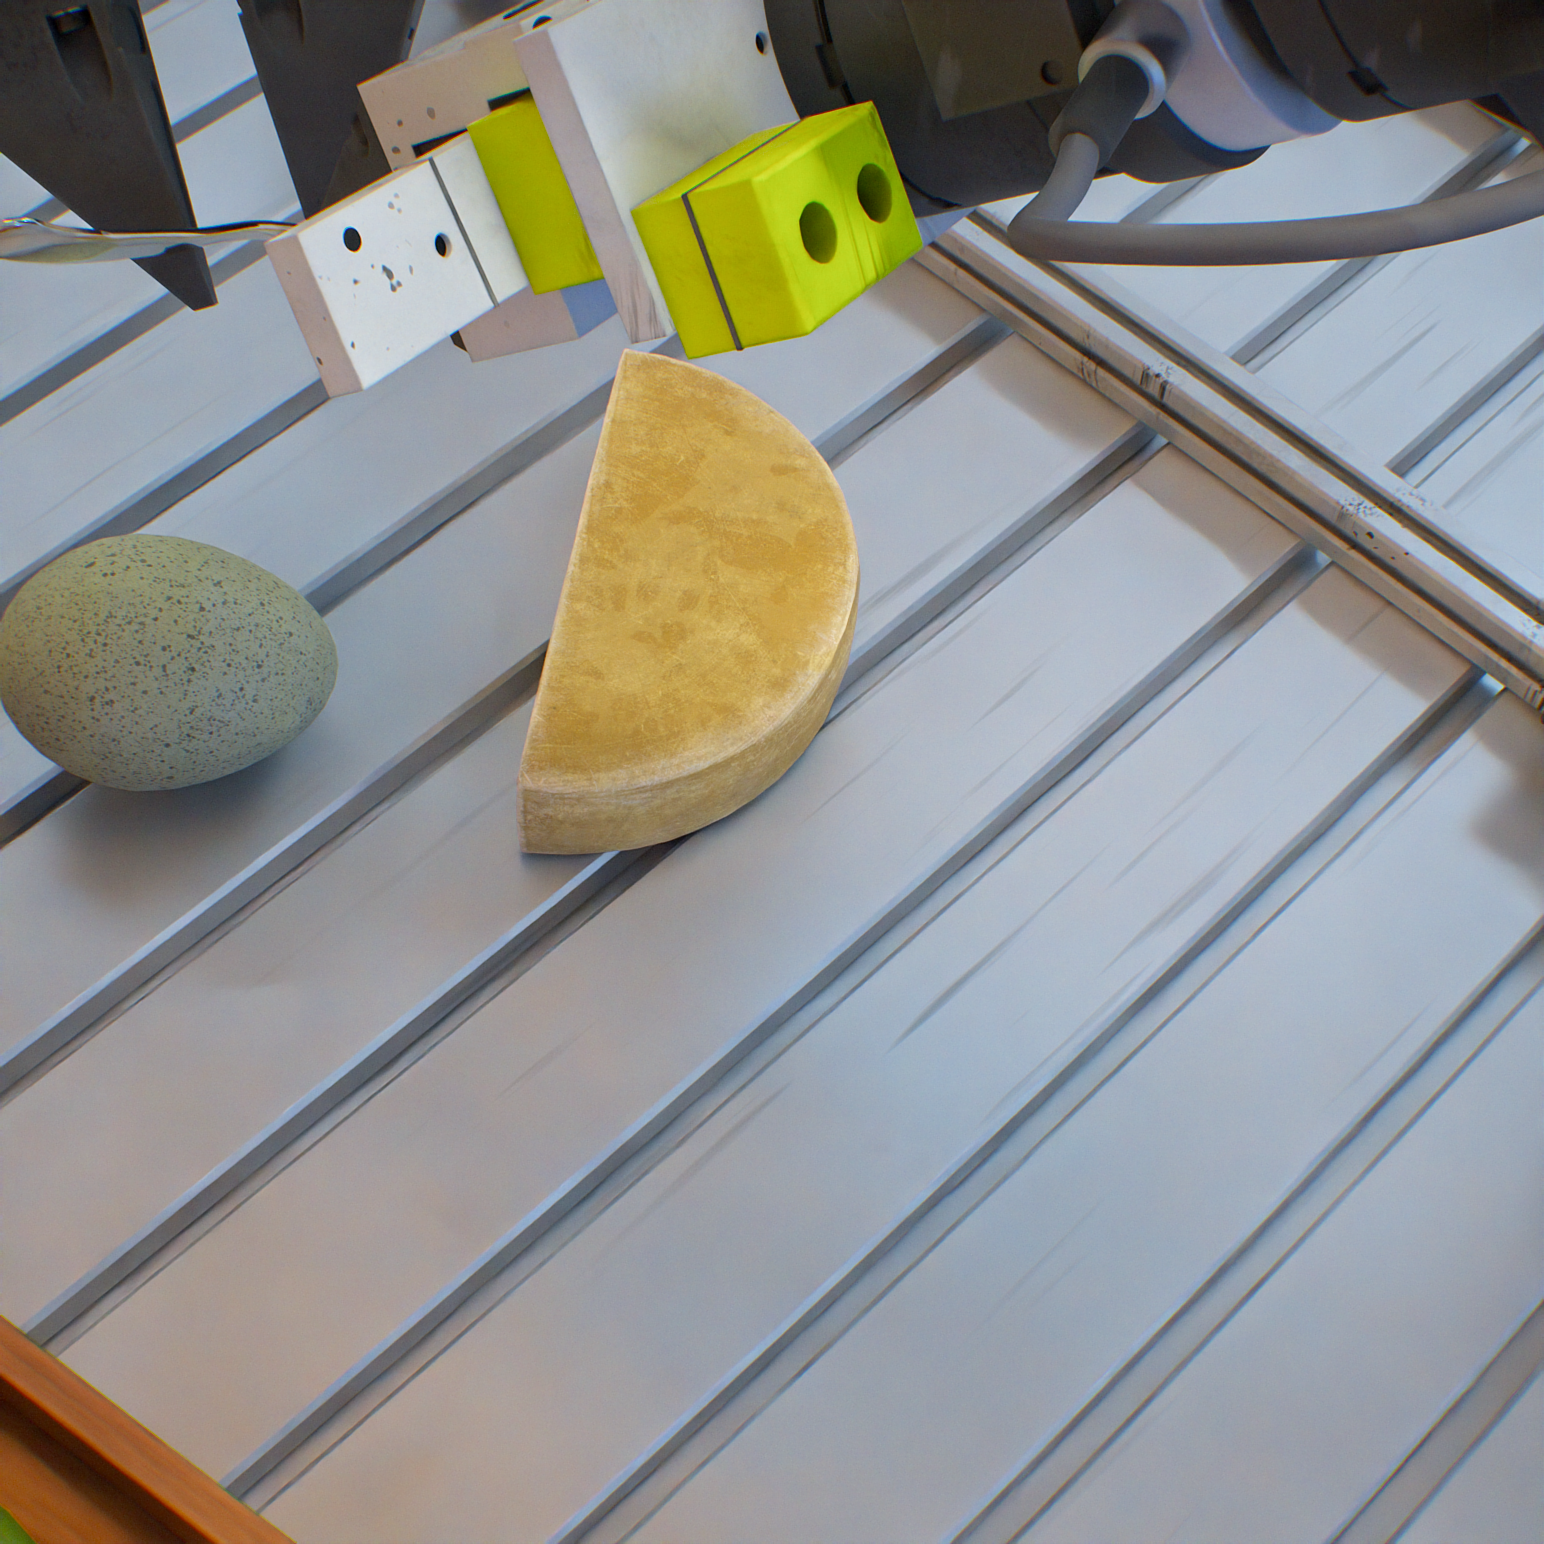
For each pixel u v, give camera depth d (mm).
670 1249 534
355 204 298
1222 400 644
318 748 605
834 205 306
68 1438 458
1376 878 588
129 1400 513
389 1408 513
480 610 629
